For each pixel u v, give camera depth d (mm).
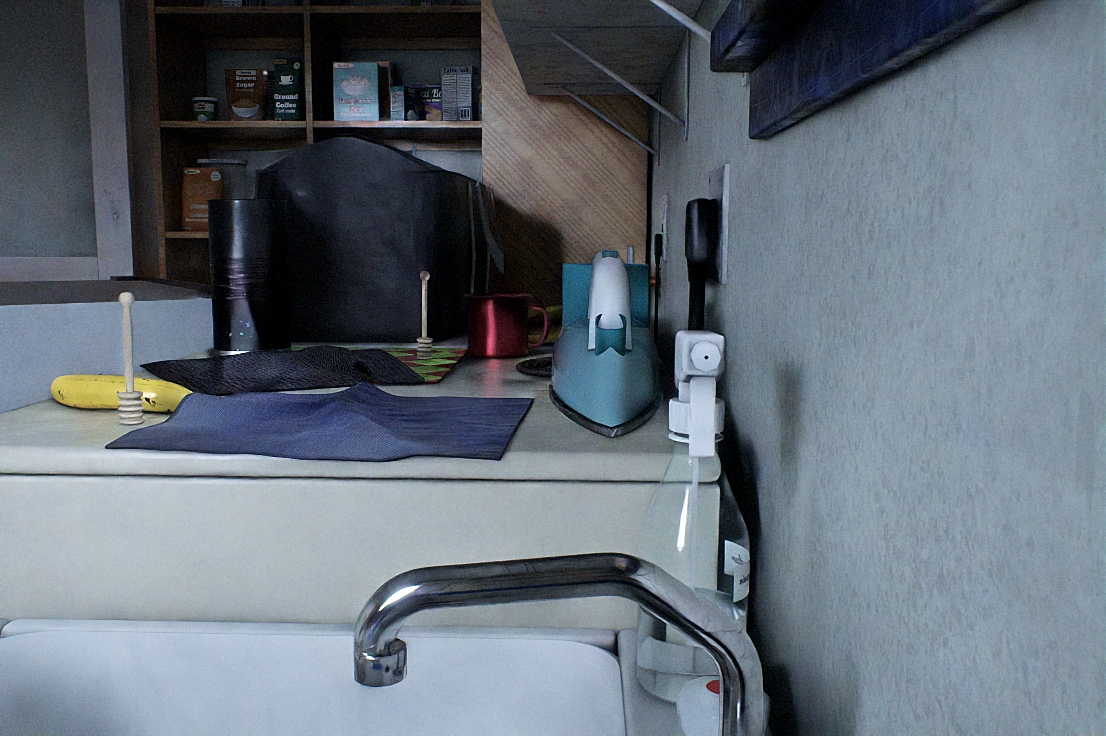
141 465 760
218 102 3336
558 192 2152
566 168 2145
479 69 3292
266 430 816
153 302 1864
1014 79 338
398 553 762
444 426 841
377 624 439
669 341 1678
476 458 733
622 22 1360
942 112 406
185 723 727
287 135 3190
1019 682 331
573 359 905
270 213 1298
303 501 759
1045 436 313
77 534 769
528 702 716
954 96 393
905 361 450
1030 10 327
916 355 435
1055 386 307
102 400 901
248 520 763
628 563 436
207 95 3334
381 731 722
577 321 1015
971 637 371
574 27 1390
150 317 1864
